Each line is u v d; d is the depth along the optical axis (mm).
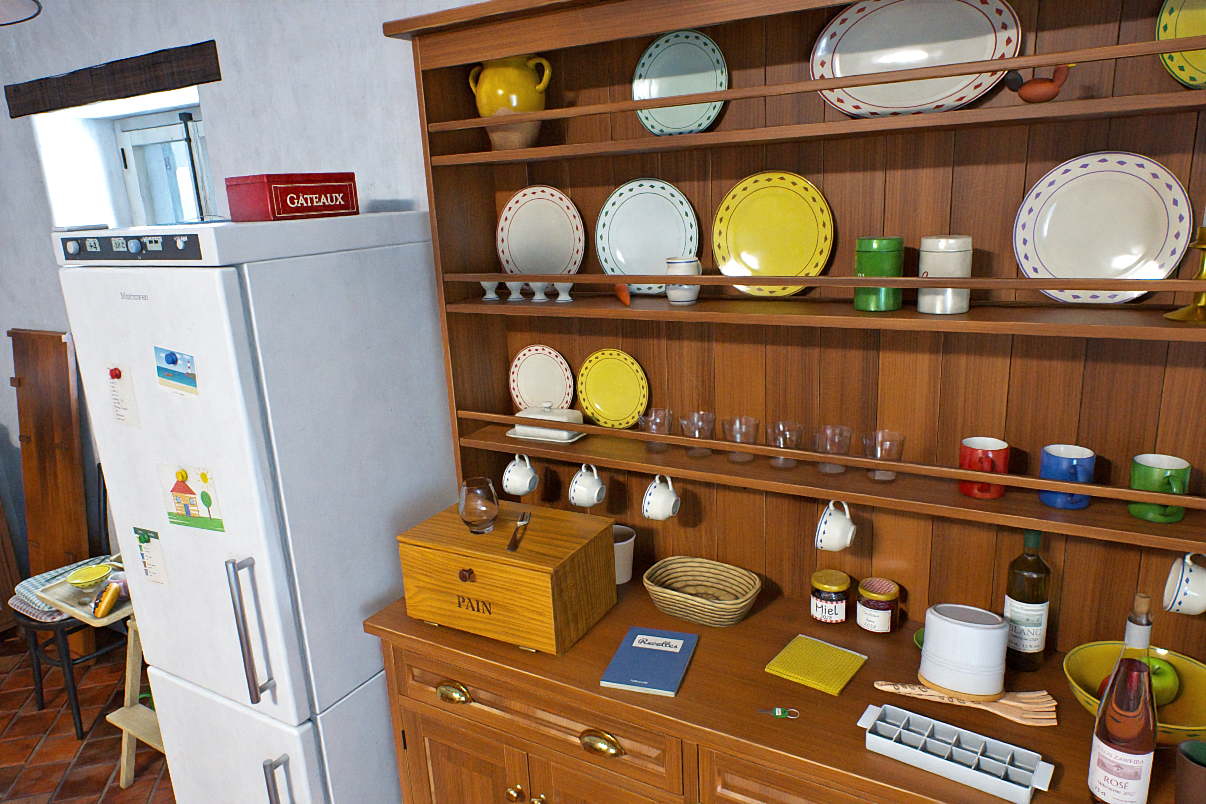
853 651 1662
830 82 1368
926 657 1496
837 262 1657
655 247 1839
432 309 2119
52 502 3465
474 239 1992
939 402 1625
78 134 3196
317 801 1934
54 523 3477
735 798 1492
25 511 3923
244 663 1784
